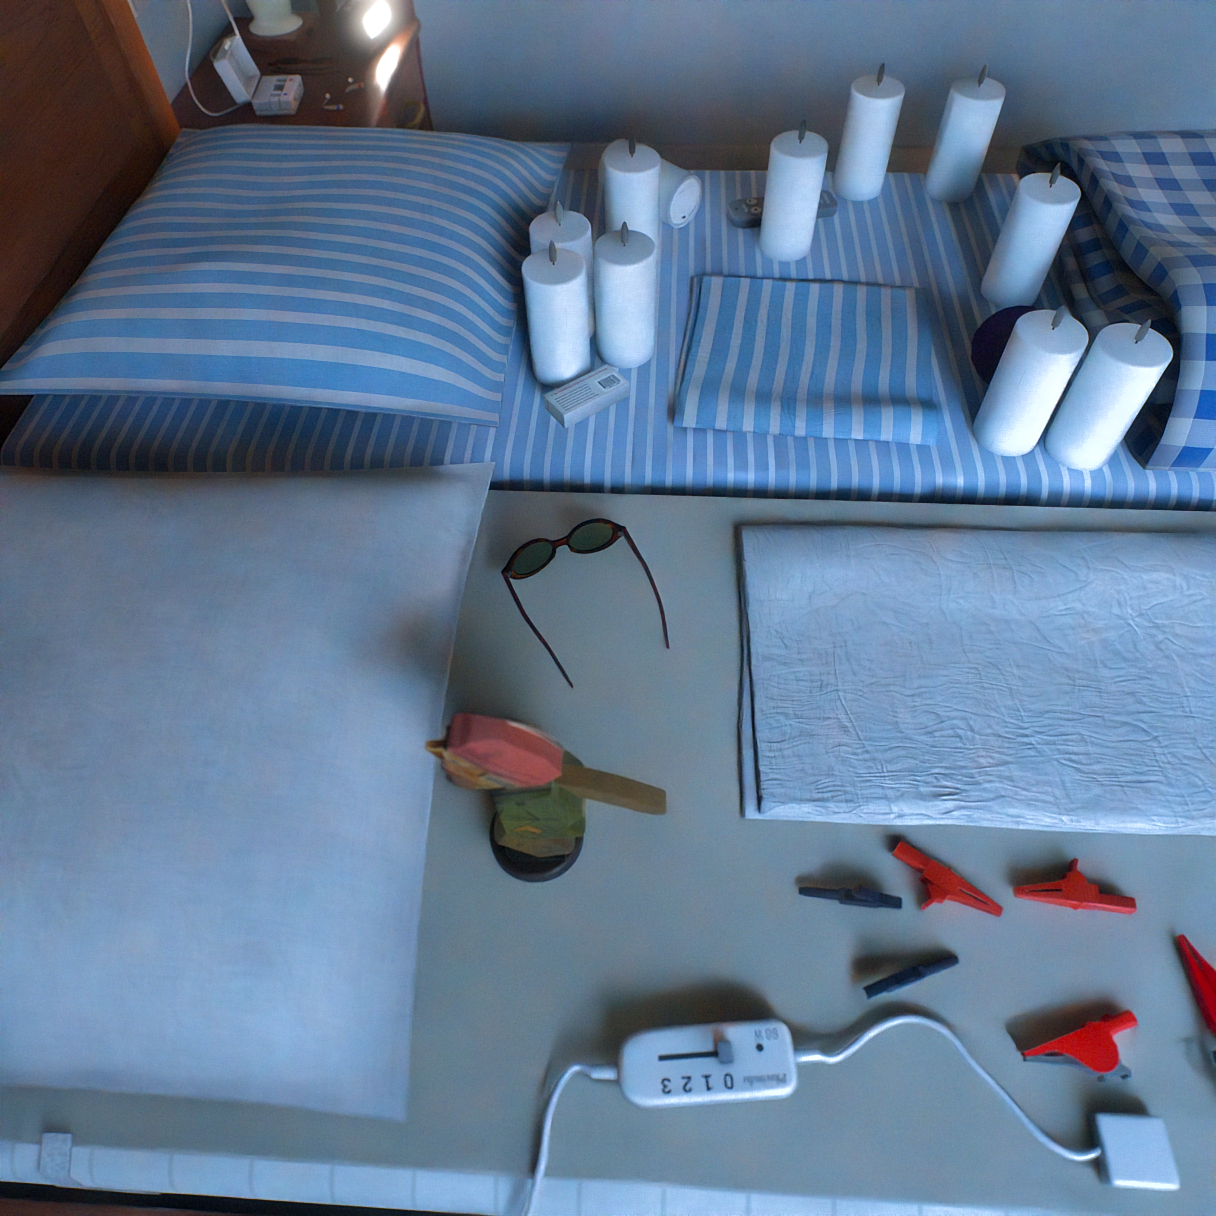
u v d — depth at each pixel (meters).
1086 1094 0.649
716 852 0.760
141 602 0.756
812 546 0.926
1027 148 1.321
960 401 1.094
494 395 1.031
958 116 1.254
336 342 1.018
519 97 2.318
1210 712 0.820
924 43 2.159
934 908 0.728
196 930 0.616
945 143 1.291
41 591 0.771
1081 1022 0.678
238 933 0.618
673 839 0.766
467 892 0.744
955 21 2.117
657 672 0.863
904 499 1.033
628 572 0.936
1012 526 0.961
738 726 0.829
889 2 2.093
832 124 2.327
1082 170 1.165
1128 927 0.716
